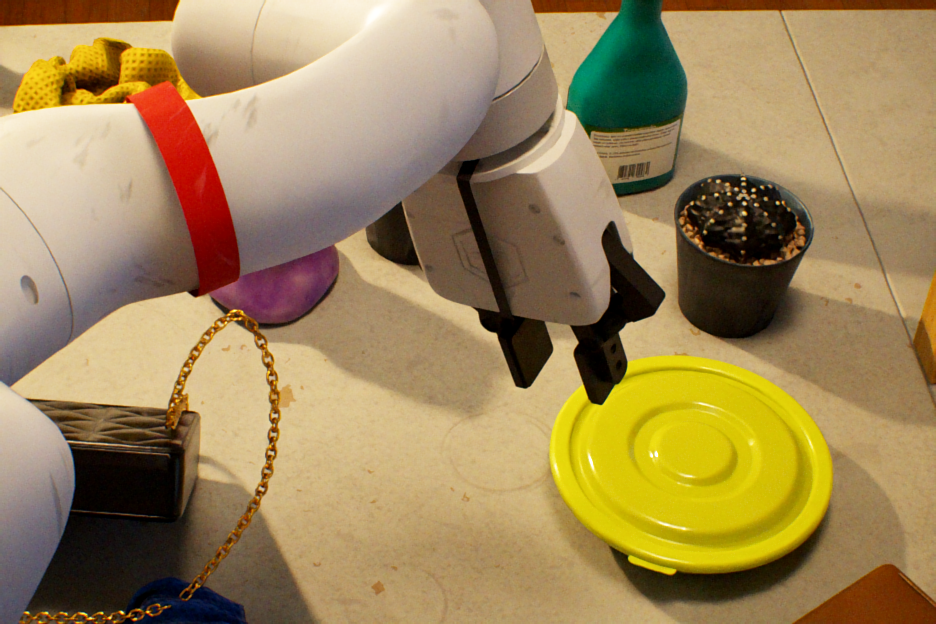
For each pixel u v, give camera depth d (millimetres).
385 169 741
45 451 627
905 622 1105
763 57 1515
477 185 911
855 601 1114
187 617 1071
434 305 1292
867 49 1532
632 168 1365
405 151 747
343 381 1238
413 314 1285
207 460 1183
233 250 719
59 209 688
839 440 1229
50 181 690
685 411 1191
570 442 1172
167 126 698
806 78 1500
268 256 733
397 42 735
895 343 1295
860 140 1448
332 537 1147
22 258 676
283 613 1105
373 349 1260
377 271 1312
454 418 1221
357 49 724
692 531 1120
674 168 1396
